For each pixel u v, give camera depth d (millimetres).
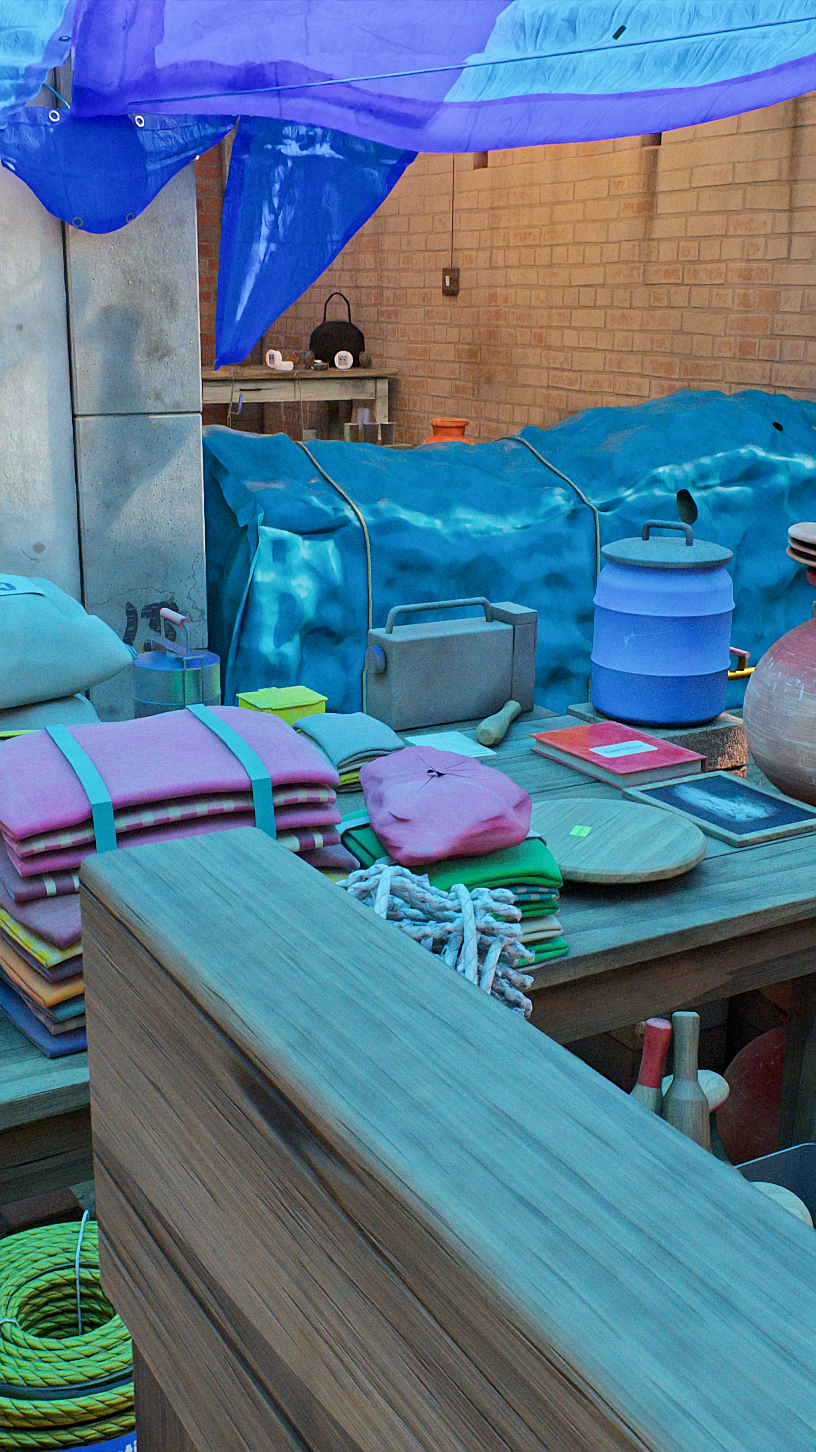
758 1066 2196
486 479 4083
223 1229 194
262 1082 175
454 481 4046
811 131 5176
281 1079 170
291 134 3228
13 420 3179
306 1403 176
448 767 1563
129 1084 222
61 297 3166
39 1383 1006
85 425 3243
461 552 3906
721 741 2388
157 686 2061
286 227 3269
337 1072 167
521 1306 131
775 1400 118
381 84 3031
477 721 2392
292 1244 174
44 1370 1018
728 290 5626
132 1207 229
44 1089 1271
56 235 3130
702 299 5755
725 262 5624
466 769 1554
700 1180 147
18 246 3097
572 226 6396
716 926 1634
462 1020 179
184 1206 207
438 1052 172
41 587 1934
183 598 3458
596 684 2411
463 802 1492
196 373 3342
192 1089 197
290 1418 181
